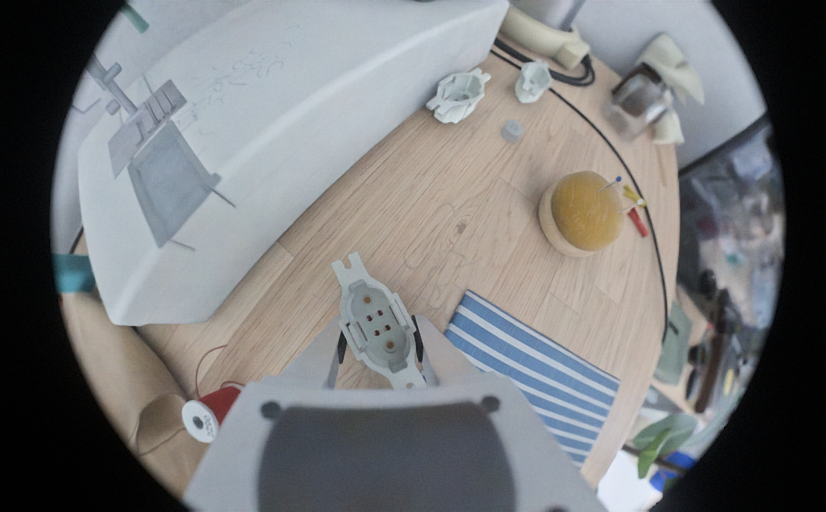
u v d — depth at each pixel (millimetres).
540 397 138
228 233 99
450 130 207
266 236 130
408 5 138
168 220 70
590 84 280
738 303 283
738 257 248
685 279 407
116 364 74
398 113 172
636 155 250
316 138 115
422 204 178
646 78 257
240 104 90
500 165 201
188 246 80
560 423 132
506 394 58
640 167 243
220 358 120
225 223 93
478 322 152
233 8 173
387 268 159
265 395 50
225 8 165
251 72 97
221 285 114
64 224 92
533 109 237
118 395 64
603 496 223
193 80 92
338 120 120
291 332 135
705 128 269
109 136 73
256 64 100
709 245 305
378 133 168
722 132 239
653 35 238
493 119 220
